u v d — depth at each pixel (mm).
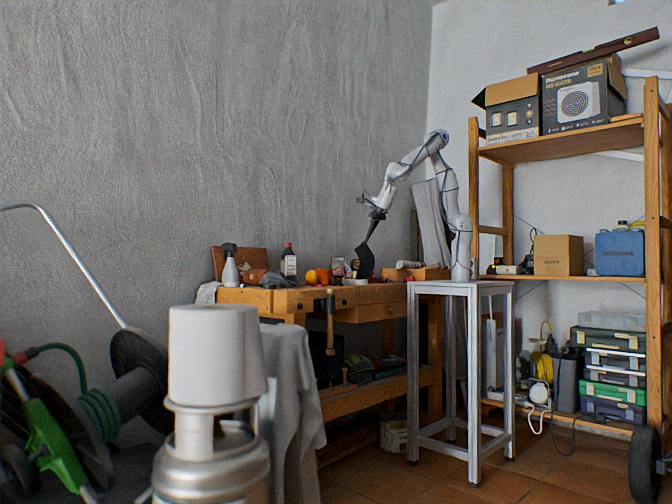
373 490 1952
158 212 1888
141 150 1842
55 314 1609
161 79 1904
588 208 2666
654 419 2004
